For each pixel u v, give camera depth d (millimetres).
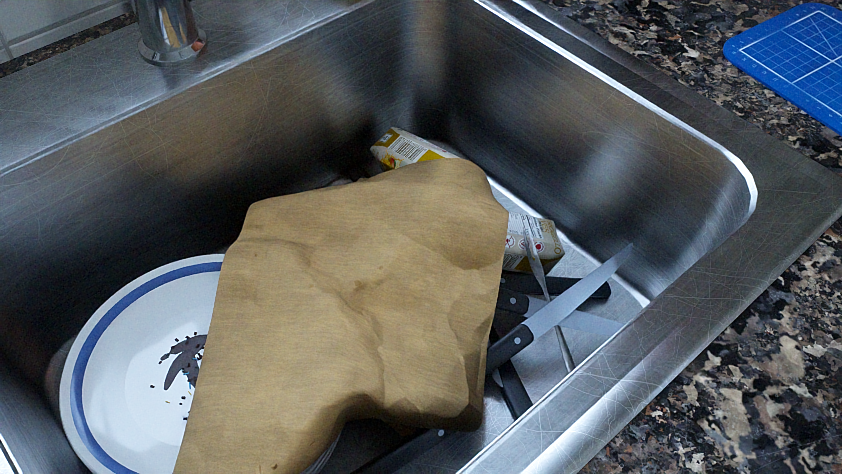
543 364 597
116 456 467
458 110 720
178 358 520
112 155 540
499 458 366
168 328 537
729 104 545
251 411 472
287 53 597
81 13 608
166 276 553
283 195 625
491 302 575
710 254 451
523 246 614
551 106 620
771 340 415
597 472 365
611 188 611
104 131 525
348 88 666
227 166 620
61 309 586
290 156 664
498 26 623
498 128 687
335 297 538
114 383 506
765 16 619
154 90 546
